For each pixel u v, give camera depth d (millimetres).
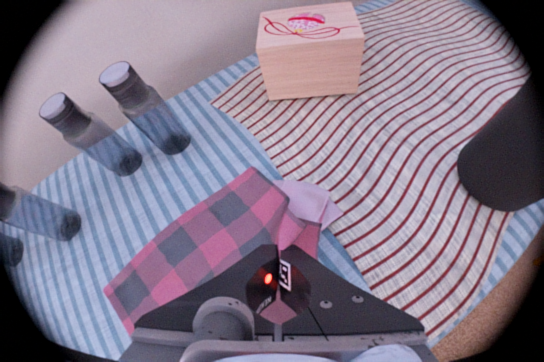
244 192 213
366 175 206
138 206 225
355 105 242
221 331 53
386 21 303
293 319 72
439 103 230
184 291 181
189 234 203
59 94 167
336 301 82
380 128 224
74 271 203
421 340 61
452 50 263
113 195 235
